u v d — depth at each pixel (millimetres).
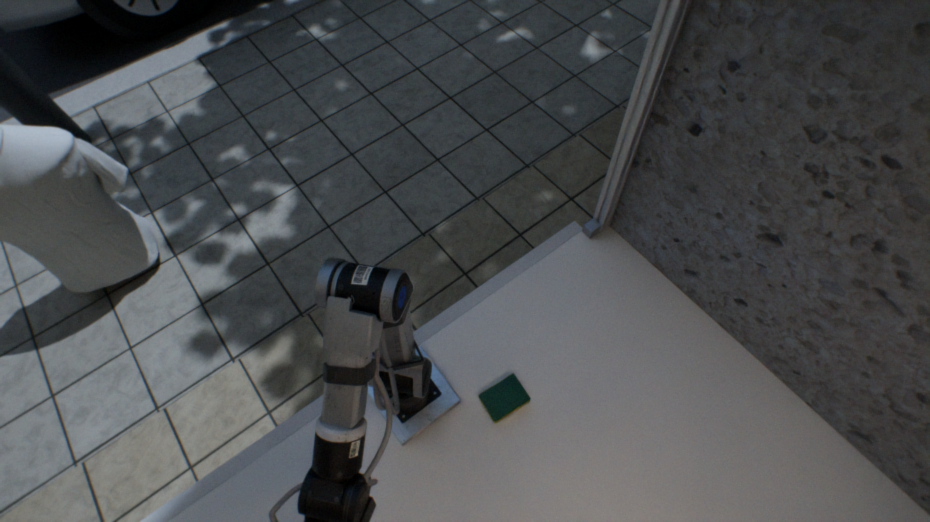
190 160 2444
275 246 2164
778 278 780
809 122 602
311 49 2837
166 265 2141
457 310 1014
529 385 927
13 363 1944
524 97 2561
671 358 940
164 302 2051
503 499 832
